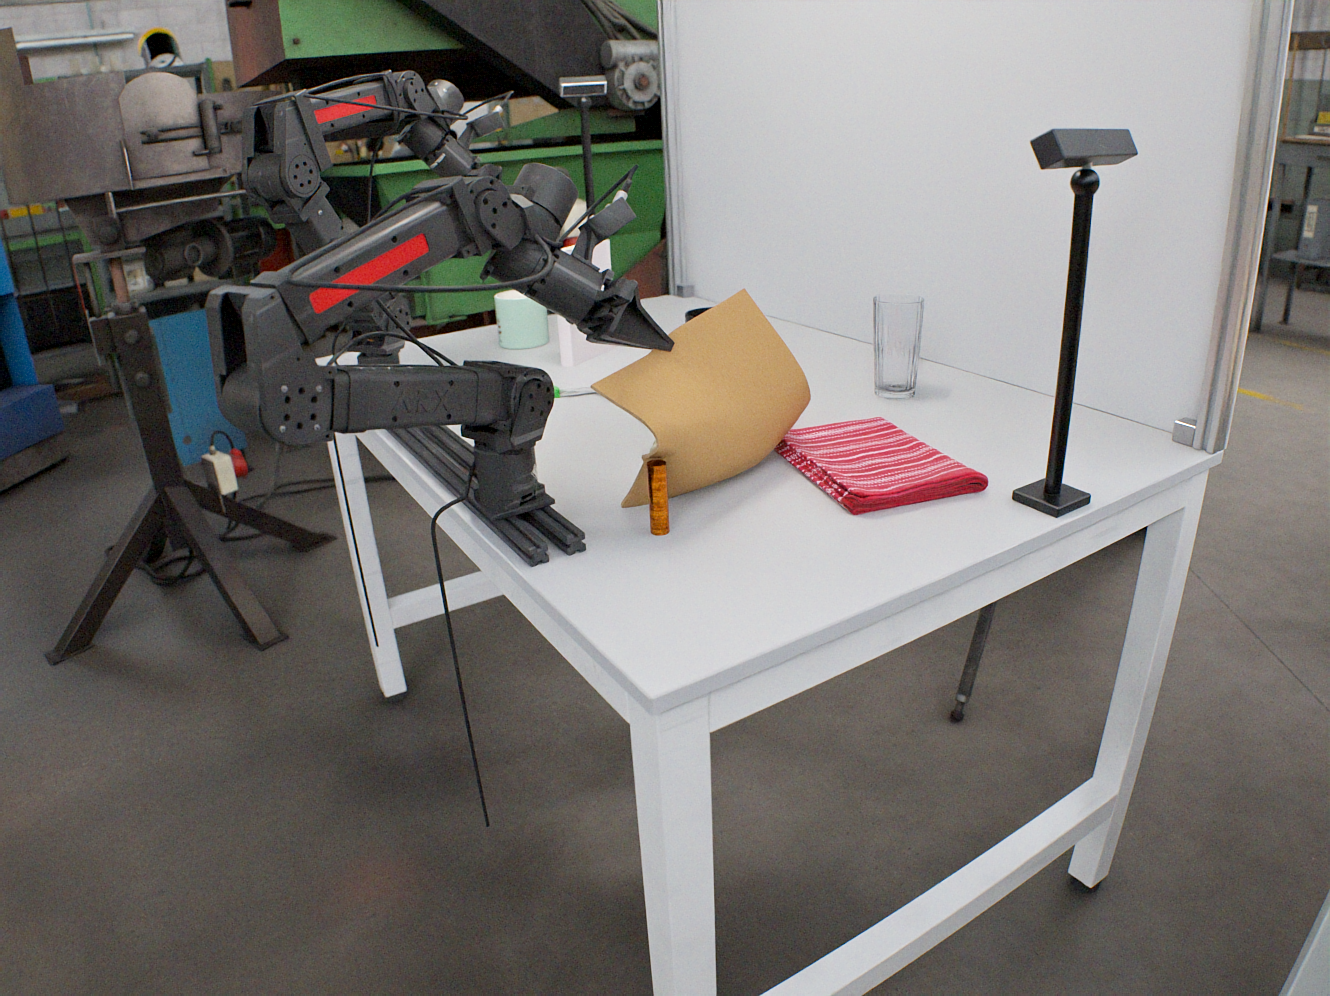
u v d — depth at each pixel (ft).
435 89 4.122
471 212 2.501
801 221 5.267
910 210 4.524
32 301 14.474
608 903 4.544
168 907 4.478
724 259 6.029
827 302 5.267
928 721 5.806
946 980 3.980
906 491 2.992
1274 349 14.090
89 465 11.147
